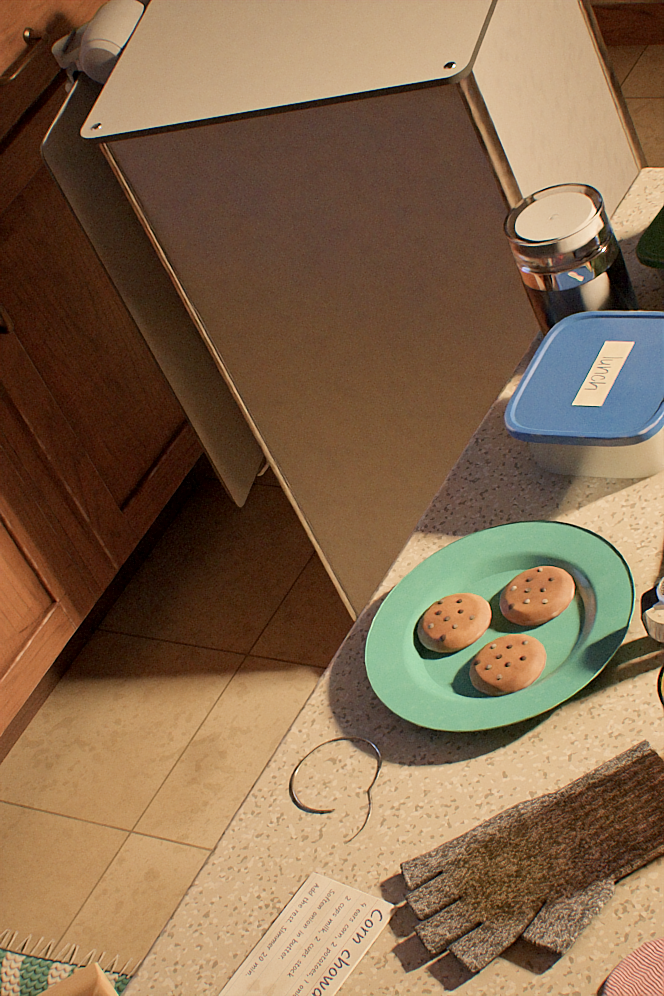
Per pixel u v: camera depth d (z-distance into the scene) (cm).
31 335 302.1
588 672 158.8
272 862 159.0
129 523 320.6
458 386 265.2
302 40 248.3
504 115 244.4
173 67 254.7
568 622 164.5
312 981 149.9
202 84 249.5
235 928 155.9
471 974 145.9
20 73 289.5
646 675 158.6
